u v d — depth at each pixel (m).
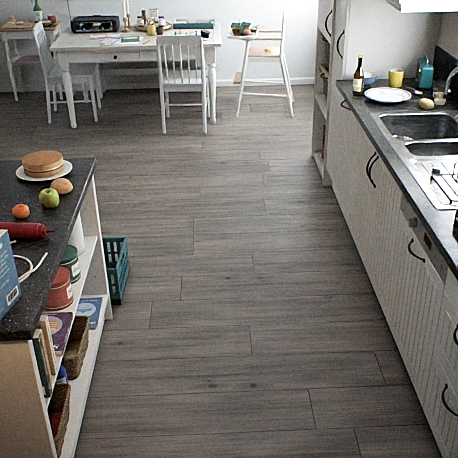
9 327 1.861
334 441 2.642
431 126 3.479
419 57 3.994
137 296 3.573
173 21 6.743
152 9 6.186
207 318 3.387
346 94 3.768
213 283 3.676
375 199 3.224
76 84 7.017
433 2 3.474
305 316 3.390
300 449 2.608
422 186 2.644
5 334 1.851
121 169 5.124
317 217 4.362
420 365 2.587
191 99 6.697
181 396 2.883
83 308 3.157
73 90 6.349
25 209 2.438
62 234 2.341
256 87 7.039
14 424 2.052
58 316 2.507
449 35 3.759
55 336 2.398
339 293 3.570
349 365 3.048
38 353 2.059
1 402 2.004
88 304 3.186
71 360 2.663
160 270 3.805
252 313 3.420
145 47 5.588
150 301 3.530
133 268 3.829
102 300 3.225
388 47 3.955
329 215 4.385
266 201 4.586
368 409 2.796
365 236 3.467
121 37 5.841
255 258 3.908
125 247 3.666
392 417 2.753
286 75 6.396
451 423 2.258
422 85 3.785
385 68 4.019
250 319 3.374
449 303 2.239
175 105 5.902
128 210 4.494
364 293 3.567
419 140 3.100
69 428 2.495
